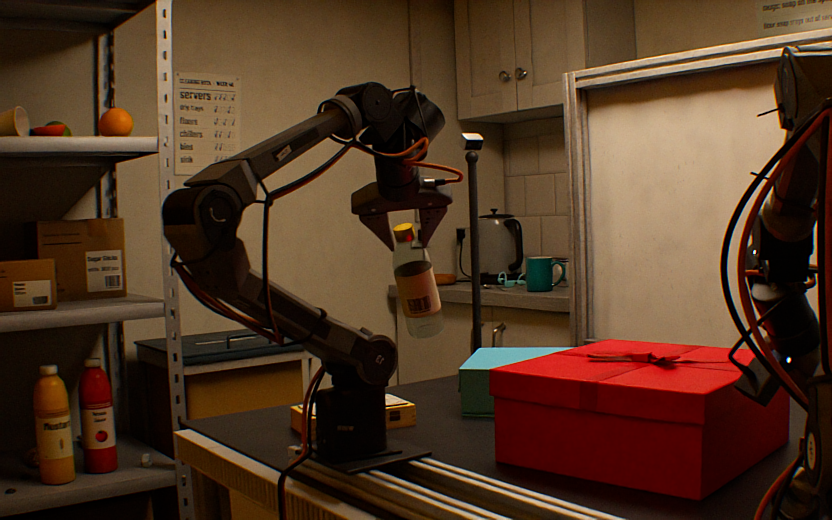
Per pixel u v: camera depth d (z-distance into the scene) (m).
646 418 0.981
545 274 2.418
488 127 3.172
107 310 1.855
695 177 1.745
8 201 2.143
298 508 1.046
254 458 1.199
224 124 2.523
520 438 1.114
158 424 2.290
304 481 1.086
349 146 1.042
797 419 1.265
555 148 3.003
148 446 2.180
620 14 2.649
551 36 2.657
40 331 2.202
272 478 1.108
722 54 1.631
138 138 1.891
